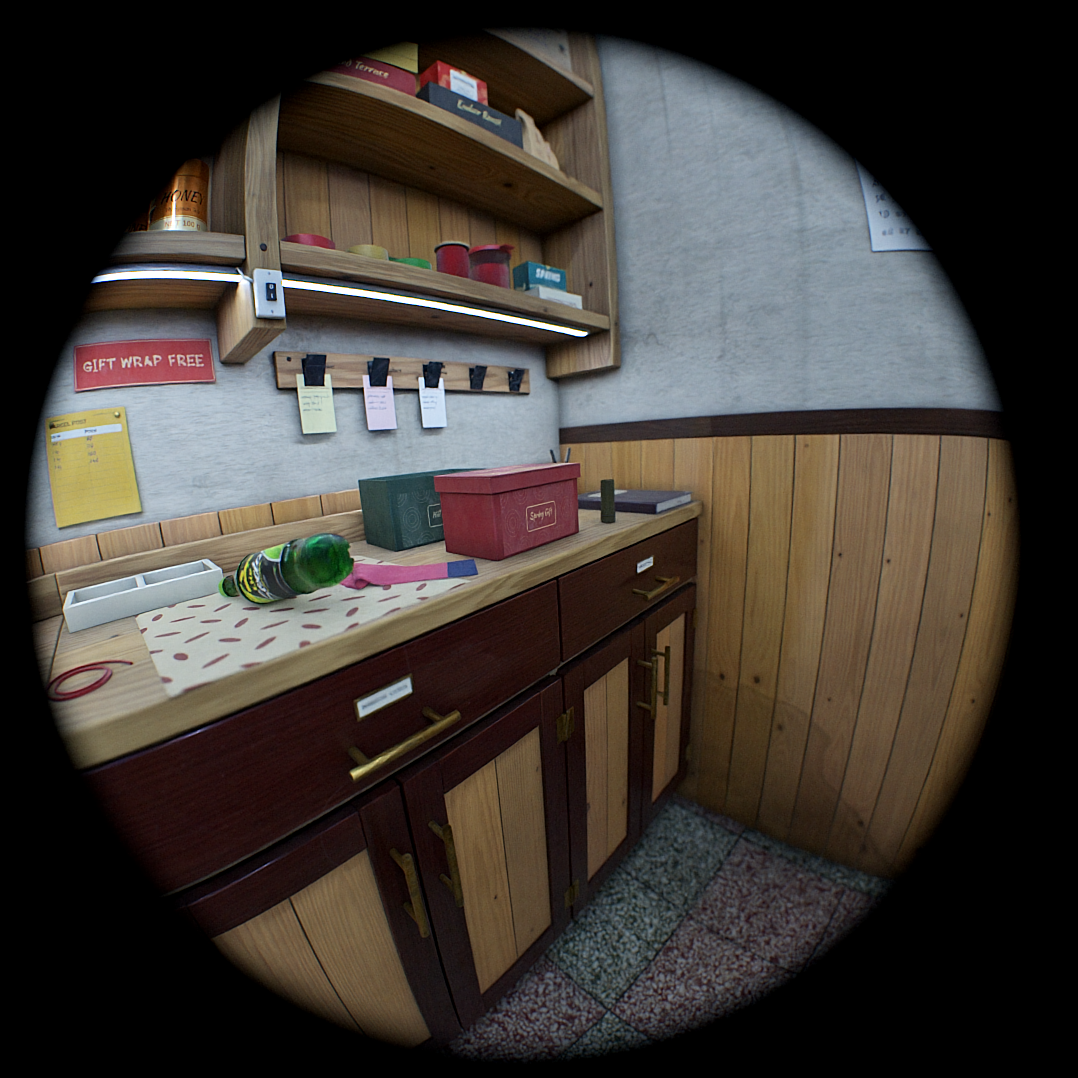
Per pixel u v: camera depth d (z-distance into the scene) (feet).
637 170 3.298
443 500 2.323
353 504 2.891
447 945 1.915
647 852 3.673
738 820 3.844
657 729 3.431
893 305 2.375
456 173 2.766
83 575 1.794
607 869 3.061
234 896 1.191
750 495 3.265
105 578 1.872
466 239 3.291
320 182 2.432
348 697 1.450
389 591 1.805
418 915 1.586
